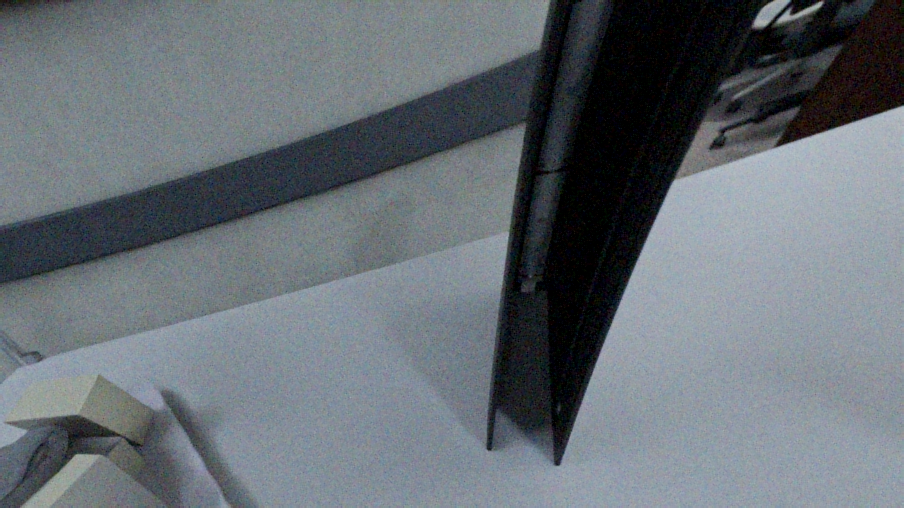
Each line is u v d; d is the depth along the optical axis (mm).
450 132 710
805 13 2365
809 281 345
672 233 455
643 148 159
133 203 713
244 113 663
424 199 799
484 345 381
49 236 734
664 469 246
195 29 595
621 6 283
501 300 203
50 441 278
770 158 532
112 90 626
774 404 266
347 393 376
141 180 707
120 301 854
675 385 292
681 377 296
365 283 570
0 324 856
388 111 676
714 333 323
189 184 704
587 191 276
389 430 323
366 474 293
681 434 261
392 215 811
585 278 233
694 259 406
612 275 177
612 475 249
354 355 426
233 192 721
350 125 680
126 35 591
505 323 202
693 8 151
